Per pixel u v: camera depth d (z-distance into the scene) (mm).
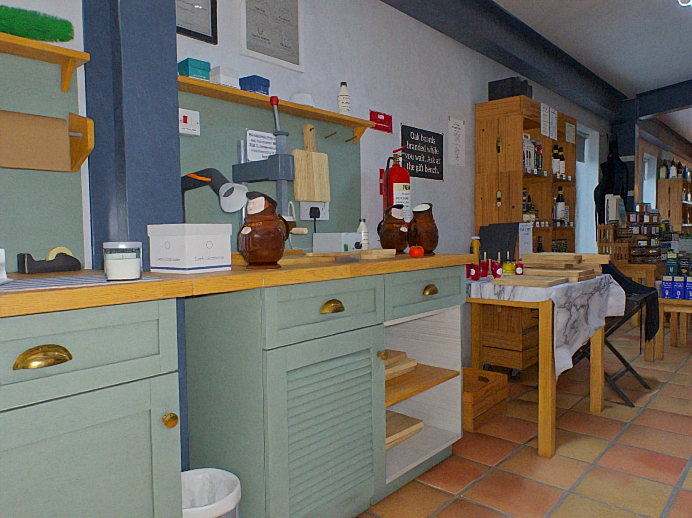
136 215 1453
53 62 1520
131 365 1112
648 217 4733
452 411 2262
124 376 1101
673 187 7595
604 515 1782
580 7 3445
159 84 1496
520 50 3678
